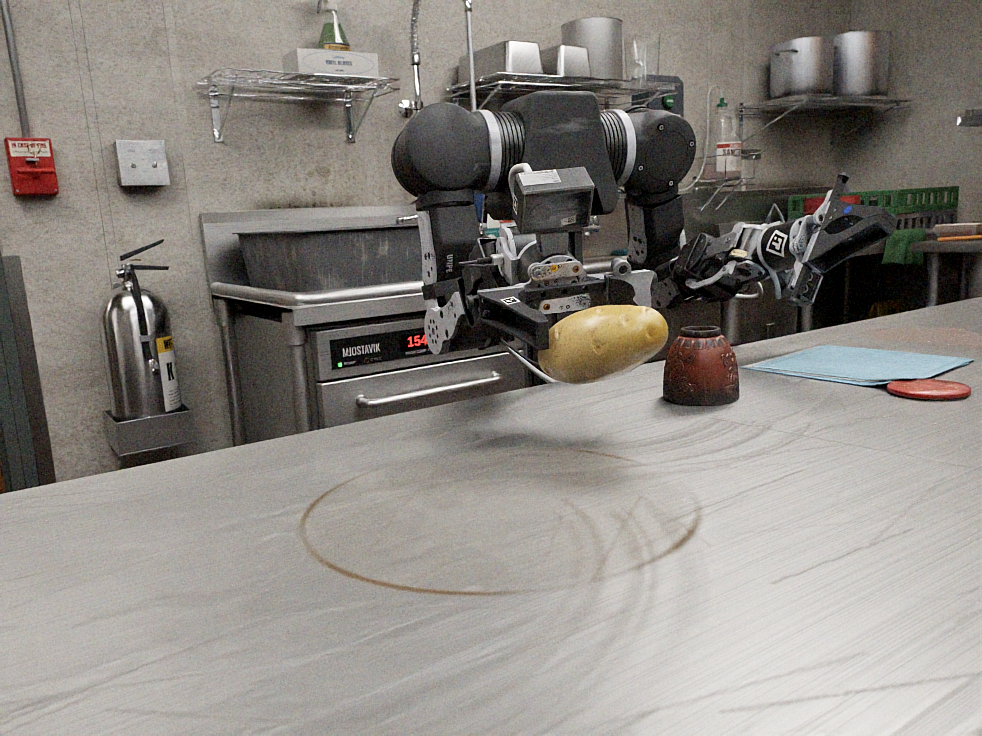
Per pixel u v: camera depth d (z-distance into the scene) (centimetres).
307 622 39.4
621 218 320.6
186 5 224.9
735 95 354.5
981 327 113.0
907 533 46.1
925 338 106.9
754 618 37.6
